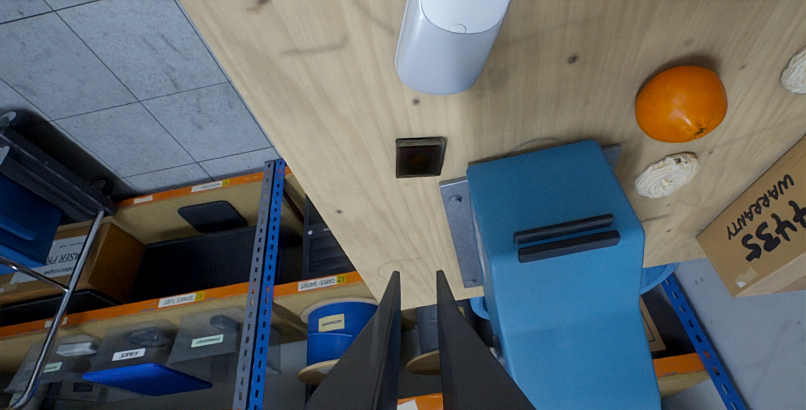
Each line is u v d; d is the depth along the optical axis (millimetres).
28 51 1095
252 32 238
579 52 276
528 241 299
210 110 1322
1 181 1215
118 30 1076
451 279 559
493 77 285
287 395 1518
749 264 457
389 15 239
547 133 339
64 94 1213
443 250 487
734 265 478
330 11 233
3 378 1531
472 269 526
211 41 240
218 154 1487
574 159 334
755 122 358
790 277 446
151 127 1351
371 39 251
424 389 1450
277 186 1493
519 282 308
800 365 719
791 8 267
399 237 450
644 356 324
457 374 121
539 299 318
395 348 153
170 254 1527
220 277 1439
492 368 123
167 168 1518
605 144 359
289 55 253
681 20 265
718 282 898
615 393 326
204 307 1249
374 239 448
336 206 389
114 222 1588
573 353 330
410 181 371
